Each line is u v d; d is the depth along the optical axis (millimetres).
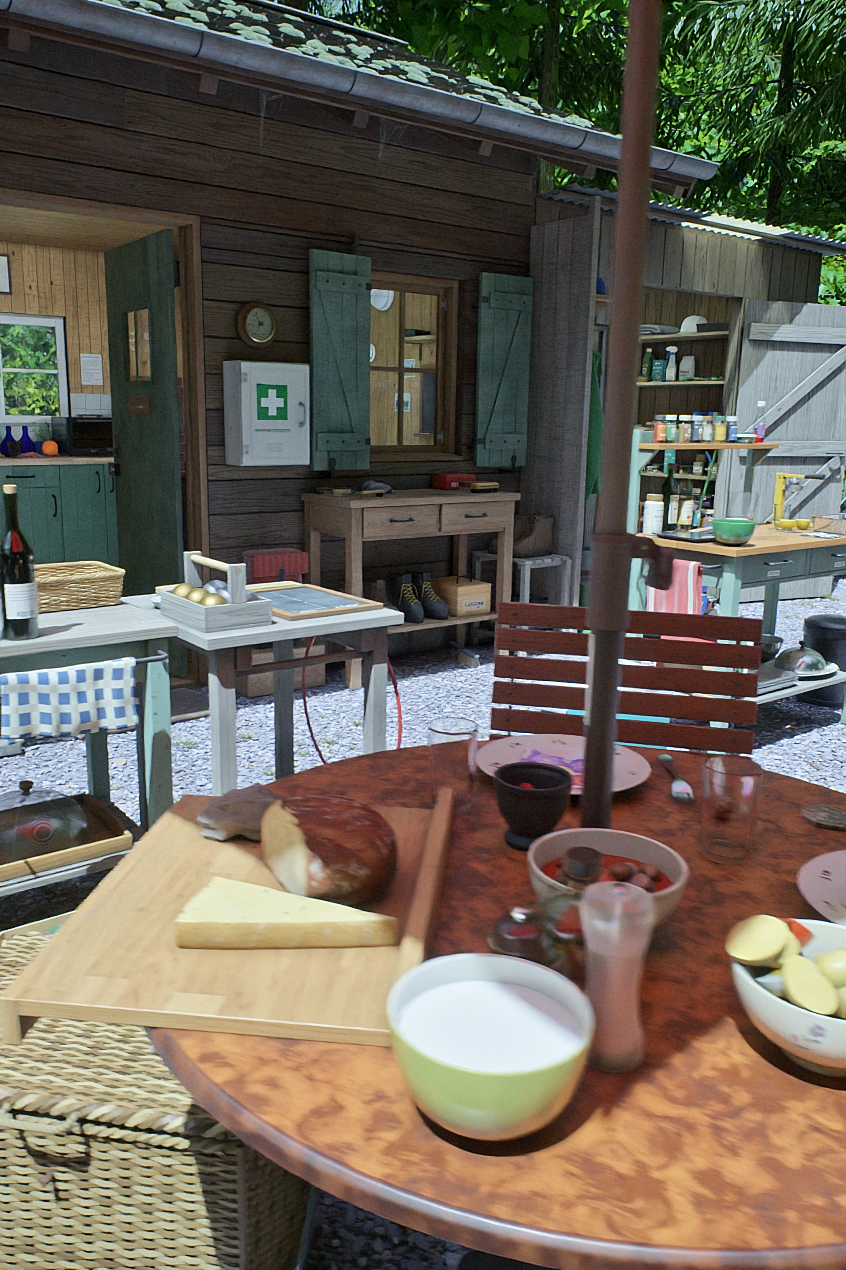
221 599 2247
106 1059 1294
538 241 5087
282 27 4459
